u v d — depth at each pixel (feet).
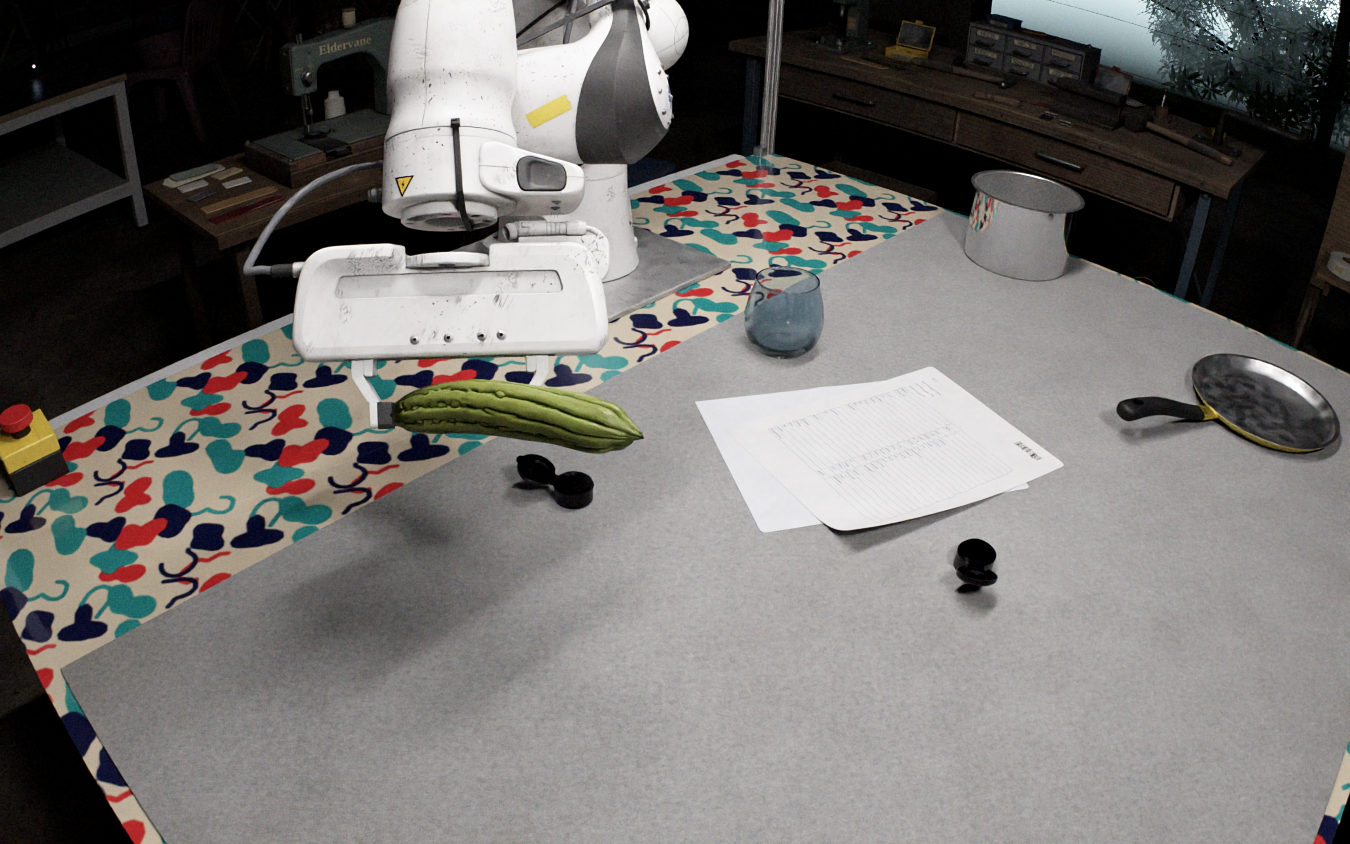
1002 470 3.022
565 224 2.036
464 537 2.712
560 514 2.812
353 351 1.922
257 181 6.186
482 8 1.905
